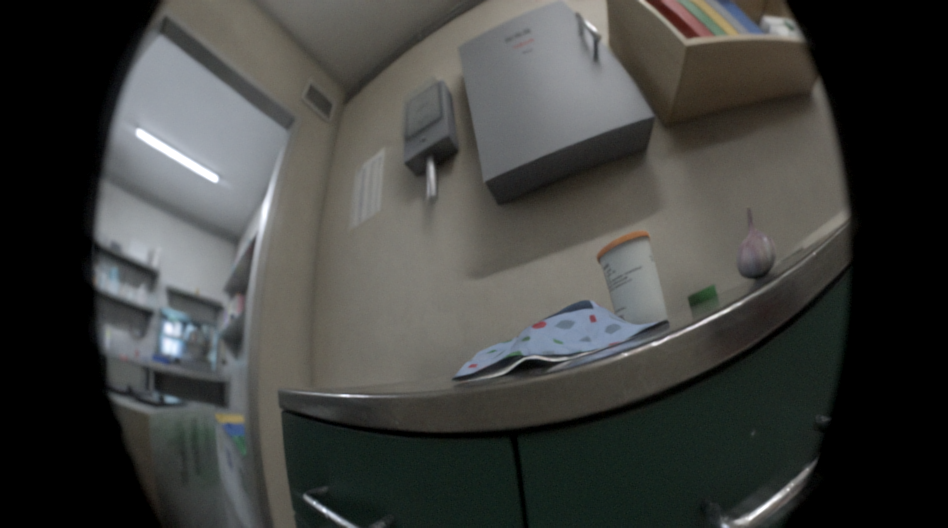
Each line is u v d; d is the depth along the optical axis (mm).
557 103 520
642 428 107
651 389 108
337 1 917
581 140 471
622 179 514
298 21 911
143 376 667
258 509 444
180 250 1566
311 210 1078
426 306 678
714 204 387
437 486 152
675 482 86
